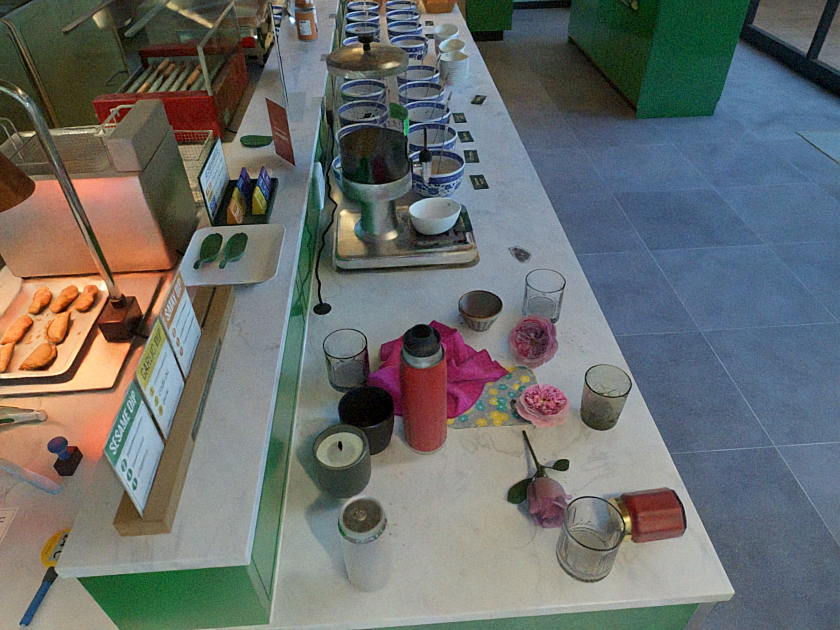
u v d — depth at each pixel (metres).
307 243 1.393
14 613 0.839
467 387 1.149
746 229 3.075
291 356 1.103
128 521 0.691
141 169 1.303
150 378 0.745
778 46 5.117
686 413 2.145
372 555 0.782
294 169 1.446
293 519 0.944
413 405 0.949
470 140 2.024
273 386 0.893
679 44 3.890
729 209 3.232
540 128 4.113
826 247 2.935
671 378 2.279
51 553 0.887
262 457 0.795
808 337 2.440
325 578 0.869
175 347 0.834
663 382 2.264
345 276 1.442
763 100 4.426
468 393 1.137
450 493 0.974
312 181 1.528
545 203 1.693
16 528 0.941
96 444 1.066
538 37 5.787
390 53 1.228
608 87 4.699
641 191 3.404
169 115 1.973
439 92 2.184
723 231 3.065
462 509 0.951
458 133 2.070
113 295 1.247
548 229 1.586
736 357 2.359
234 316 1.021
